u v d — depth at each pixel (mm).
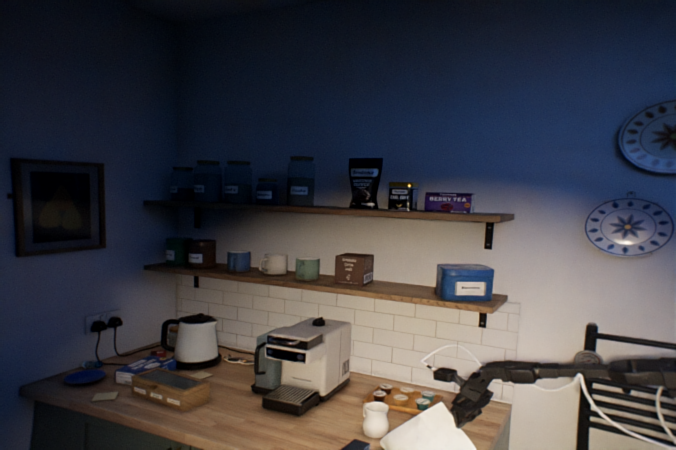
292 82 1890
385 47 1718
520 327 1608
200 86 2083
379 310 1810
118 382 1723
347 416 1510
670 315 1426
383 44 1720
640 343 1370
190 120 2123
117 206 1942
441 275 1518
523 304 1597
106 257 1922
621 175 1445
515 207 1579
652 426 1382
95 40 1806
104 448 1620
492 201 1608
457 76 1621
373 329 1828
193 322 1864
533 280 1577
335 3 1783
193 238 2178
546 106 1514
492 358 1647
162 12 1982
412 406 1580
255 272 1899
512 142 1566
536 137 1534
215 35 2025
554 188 1525
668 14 1372
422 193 1707
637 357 1472
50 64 1680
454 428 1227
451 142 1648
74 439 1667
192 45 2081
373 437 1383
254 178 2008
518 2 1523
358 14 1749
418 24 1661
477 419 1515
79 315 1851
